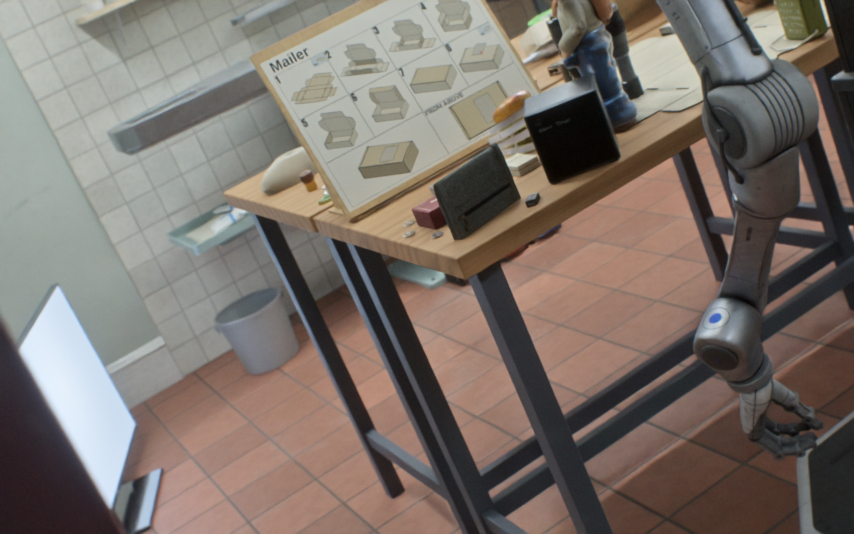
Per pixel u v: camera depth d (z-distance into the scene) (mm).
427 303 4089
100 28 4160
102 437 3583
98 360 3861
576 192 1696
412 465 2626
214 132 4374
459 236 1691
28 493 519
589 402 2555
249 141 4433
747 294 1581
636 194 4220
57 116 4139
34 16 4066
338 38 2091
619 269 3665
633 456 2662
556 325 3479
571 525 2517
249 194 2588
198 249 3839
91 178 4214
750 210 1443
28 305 4190
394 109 2084
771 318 2571
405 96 2094
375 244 1917
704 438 2611
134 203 4288
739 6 2290
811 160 2709
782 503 2295
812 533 1766
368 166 2049
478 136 2108
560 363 3242
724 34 1354
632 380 2588
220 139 4387
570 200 1694
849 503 1793
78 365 3649
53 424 519
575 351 3269
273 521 3093
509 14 4812
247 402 3941
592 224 4127
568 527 2515
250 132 4430
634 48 2322
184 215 4369
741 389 1619
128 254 4303
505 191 1741
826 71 2532
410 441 3185
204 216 4234
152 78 4256
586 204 1706
